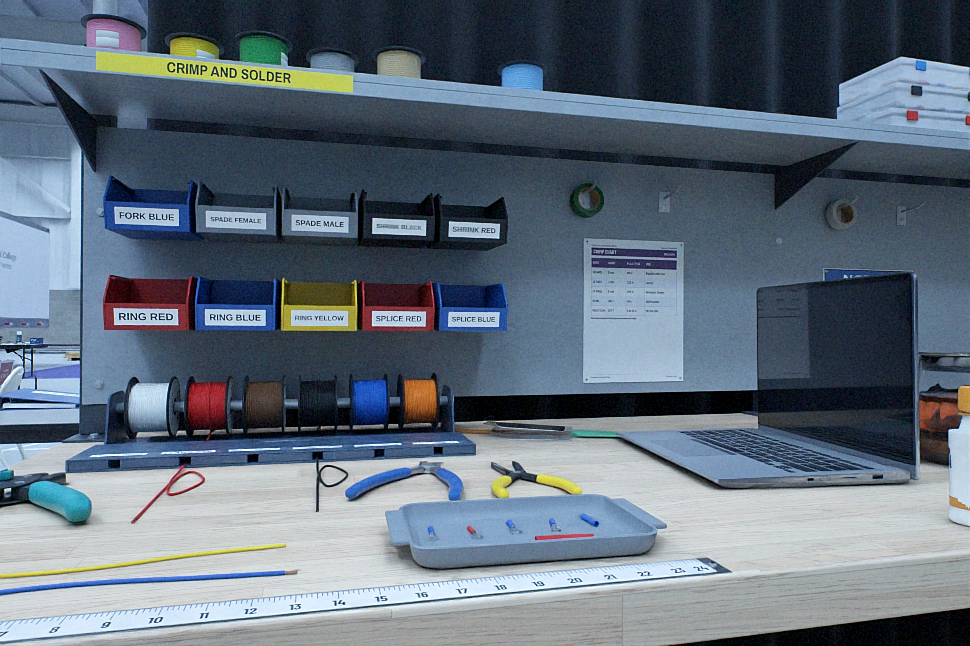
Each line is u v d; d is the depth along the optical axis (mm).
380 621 394
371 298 1083
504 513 576
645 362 1220
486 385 1148
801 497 661
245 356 1051
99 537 526
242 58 880
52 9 18800
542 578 441
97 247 1000
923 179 1604
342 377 1088
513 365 1160
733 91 1491
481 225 1003
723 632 450
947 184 1591
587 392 1194
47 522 565
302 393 972
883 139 1069
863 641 1563
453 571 456
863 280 792
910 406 722
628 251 1212
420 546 453
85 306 996
